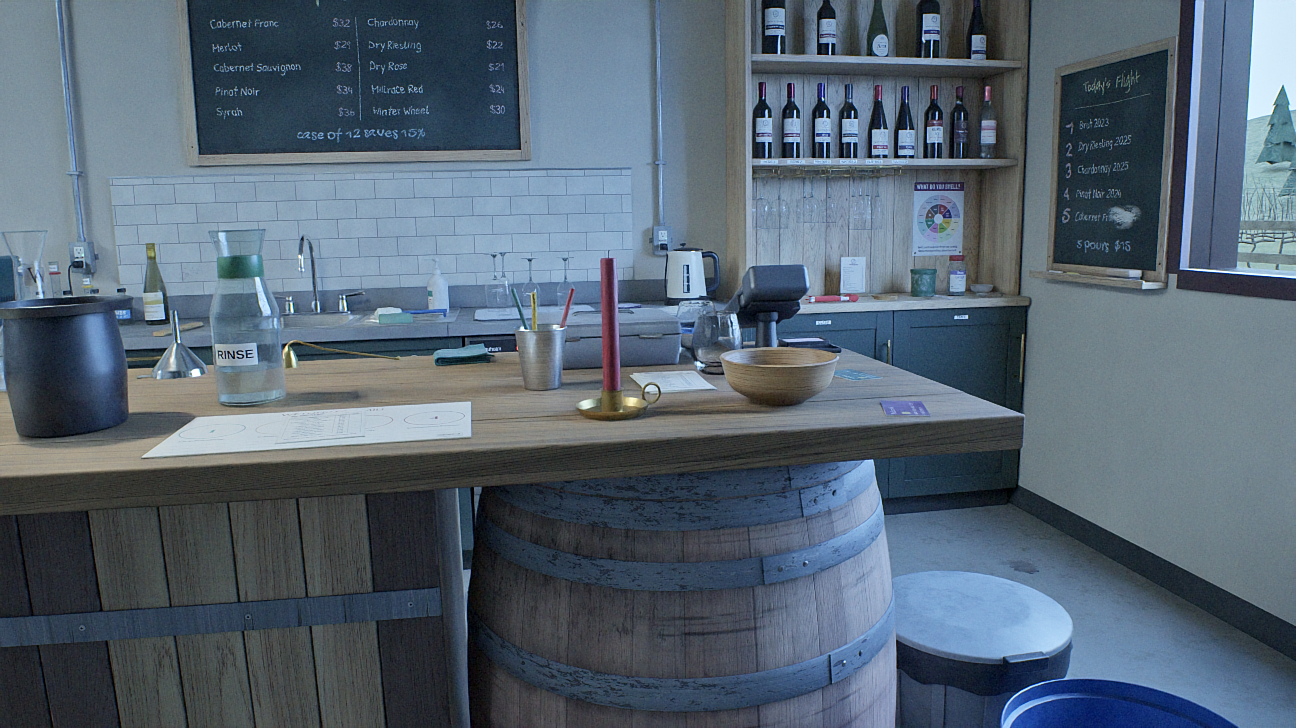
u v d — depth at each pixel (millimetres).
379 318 2882
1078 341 3162
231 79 3131
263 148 3188
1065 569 2950
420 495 1108
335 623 1113
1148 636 2453
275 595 1096
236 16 3099
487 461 936
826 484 1117
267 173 3209
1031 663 1450
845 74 3506
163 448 944
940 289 3744
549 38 3318
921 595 1681
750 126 3205
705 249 3556
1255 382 2383
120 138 3111
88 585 1053
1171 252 2666
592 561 1071
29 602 1046
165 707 1094
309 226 3268
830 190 3588
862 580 1155
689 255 3273
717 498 1057
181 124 3140
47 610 1049
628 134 3428
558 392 1235
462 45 3252
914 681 1555
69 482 864
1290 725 1981
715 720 1053
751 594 1058
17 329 986
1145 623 2533
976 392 3483
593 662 1071
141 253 3178
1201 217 2619
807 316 3299
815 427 999
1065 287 3222
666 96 3430
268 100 3165
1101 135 2955
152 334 2744
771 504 1072
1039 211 3358
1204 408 2576
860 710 1150
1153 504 2808
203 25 3084
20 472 862
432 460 925
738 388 1113
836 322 3323
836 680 1107
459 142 3307
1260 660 2287
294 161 3206
